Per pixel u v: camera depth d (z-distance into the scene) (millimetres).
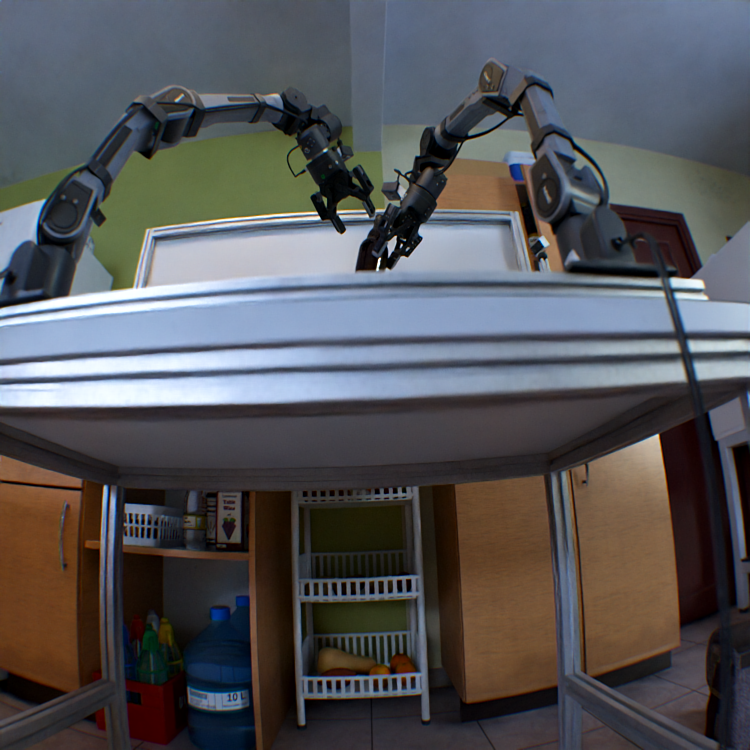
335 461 870
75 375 330
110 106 1872
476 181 1605
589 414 628
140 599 1274
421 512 1606
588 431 758
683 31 1521
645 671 1086
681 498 1646
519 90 535
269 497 1228
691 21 1455
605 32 1637
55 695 879
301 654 1138
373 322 340
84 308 359
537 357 346
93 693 659
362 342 344
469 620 1105
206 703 894
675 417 506
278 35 1701
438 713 1143
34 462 621
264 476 929
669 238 2120
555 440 813
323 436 650
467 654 1073
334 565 1533
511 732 945
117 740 702
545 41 1738
